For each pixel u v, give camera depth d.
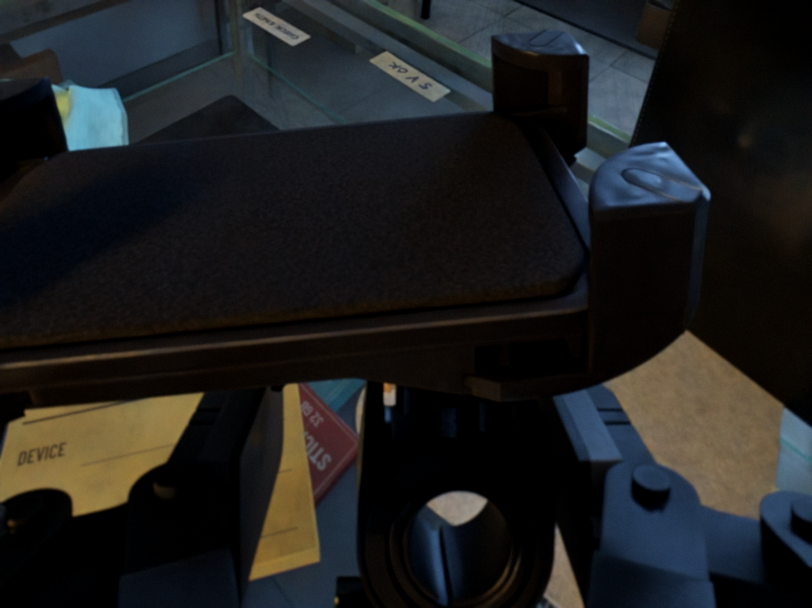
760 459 0.299
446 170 0.121
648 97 0.330
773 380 0.322
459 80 0.572
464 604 0.111
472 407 0.112
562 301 0.091
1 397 0.090
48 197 0.124
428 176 0.119
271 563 0.253
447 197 0.113
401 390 0.117
